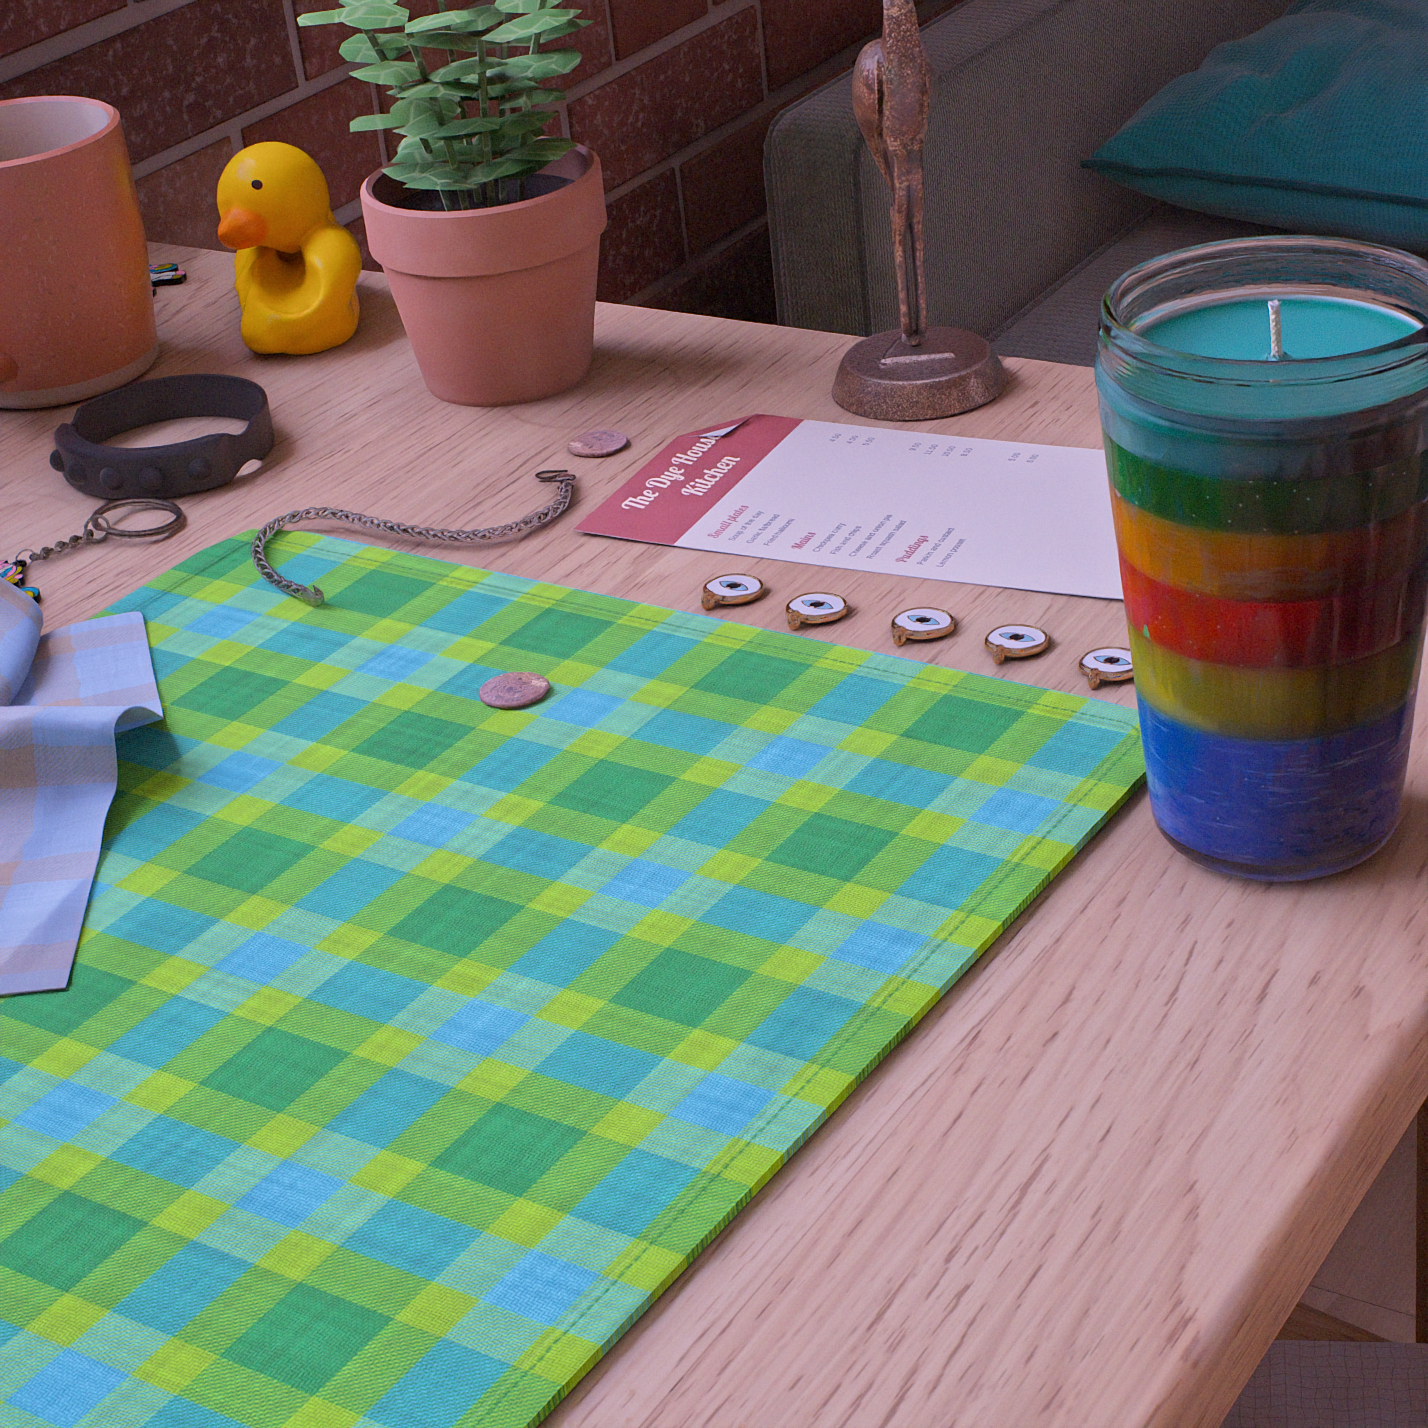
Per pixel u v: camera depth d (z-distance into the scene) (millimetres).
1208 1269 572
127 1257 604
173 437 1006
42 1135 645
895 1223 594
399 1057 658
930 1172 608
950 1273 579
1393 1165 1756
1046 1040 645
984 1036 649
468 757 777
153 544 929
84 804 766
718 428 961
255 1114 644
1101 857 709
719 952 682
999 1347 559
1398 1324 1633
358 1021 672
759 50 1955
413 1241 599
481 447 972
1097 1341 557
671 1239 591
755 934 688
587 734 782
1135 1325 560
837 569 864
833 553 873
